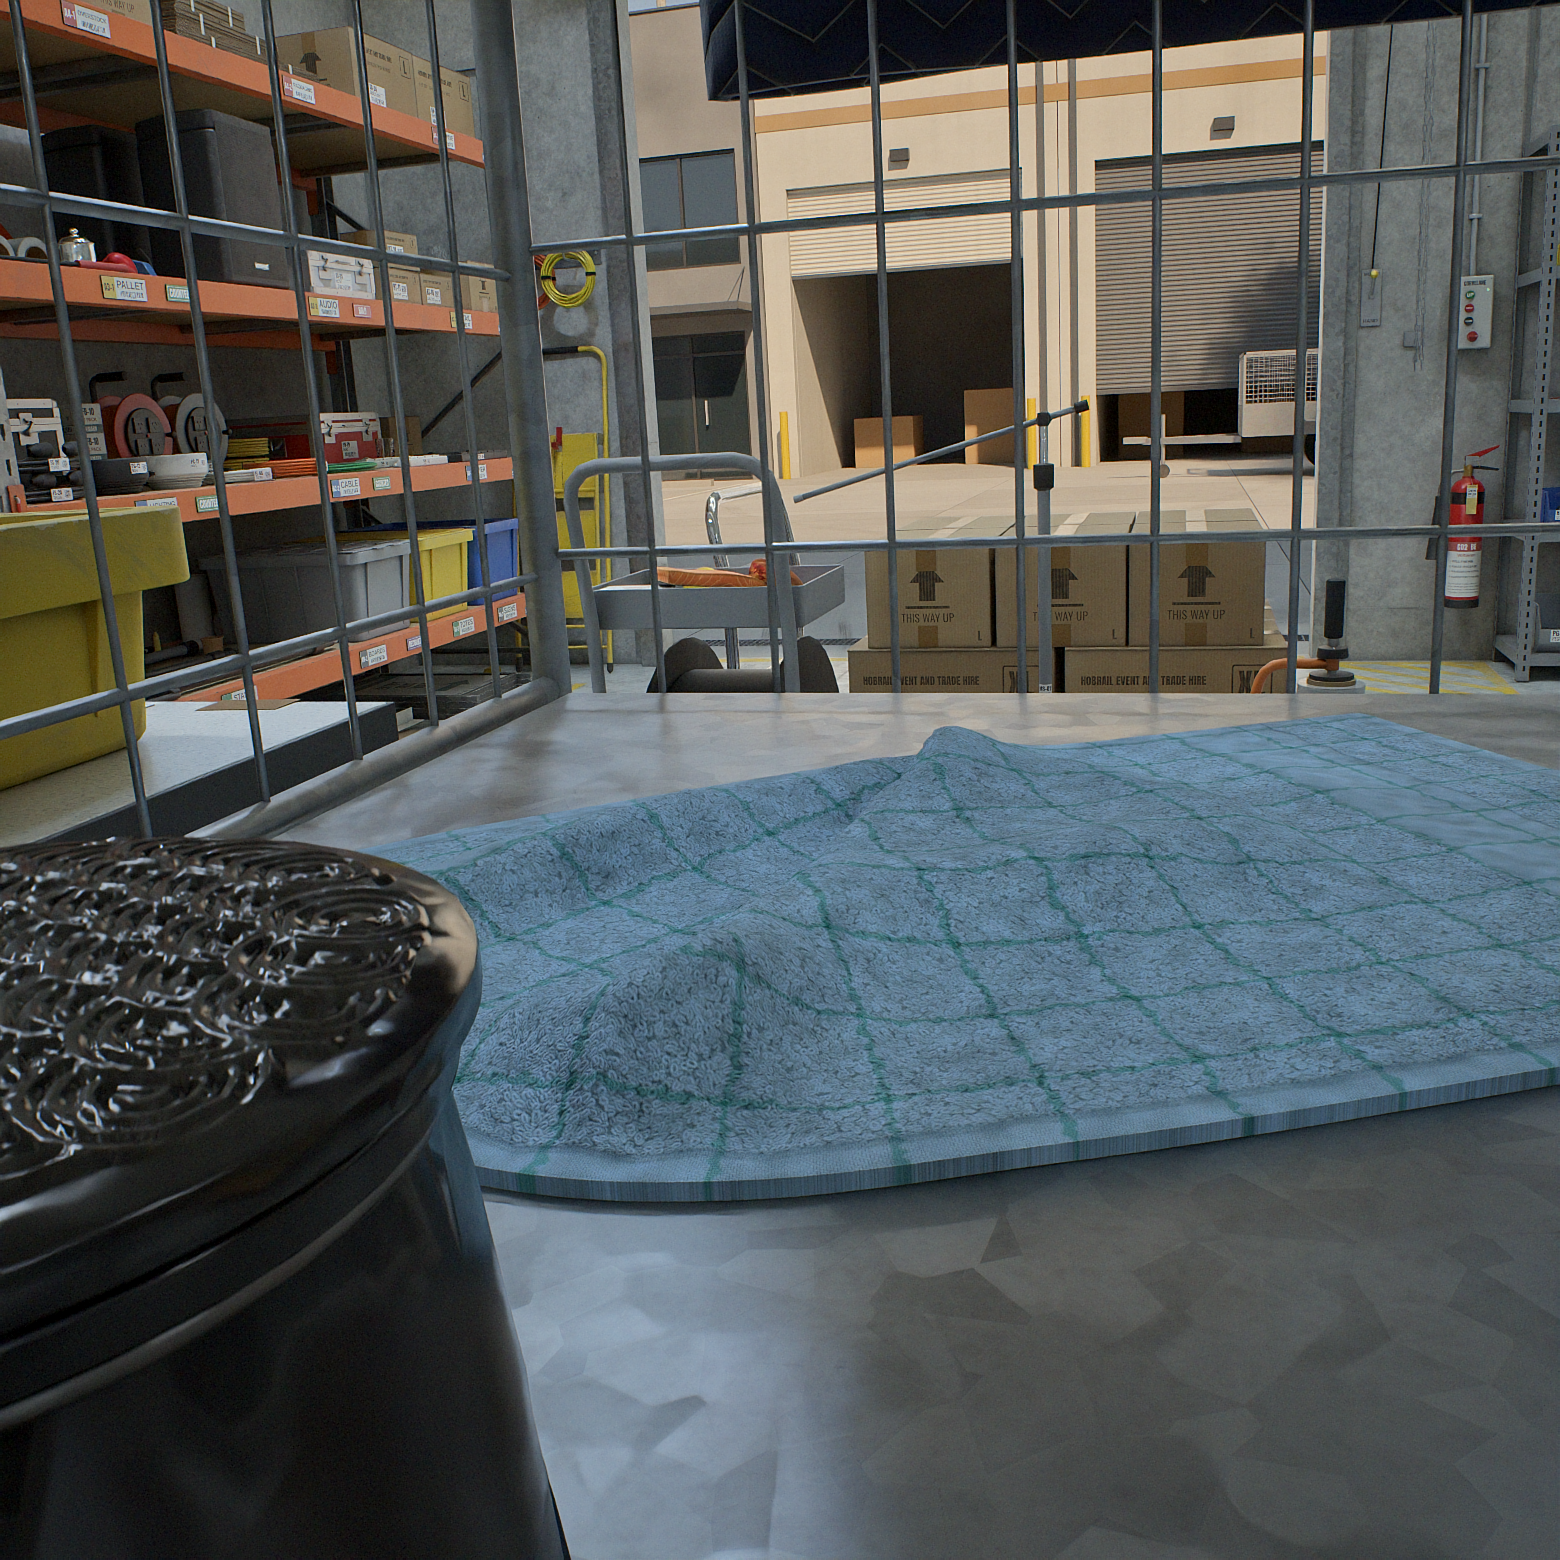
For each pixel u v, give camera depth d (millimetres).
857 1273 232
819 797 468
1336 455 5237
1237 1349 208
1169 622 3243
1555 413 5066
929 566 3357
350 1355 89
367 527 5538
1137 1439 191
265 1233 81
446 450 6257
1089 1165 261
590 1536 180
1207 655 3230
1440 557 639
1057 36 659
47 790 589
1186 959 343
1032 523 3760
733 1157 263
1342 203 5022
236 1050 88
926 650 3398
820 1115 277
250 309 3876
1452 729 572
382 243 600
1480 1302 215
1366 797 462
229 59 3761
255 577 4563
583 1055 278
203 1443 80
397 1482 92
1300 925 361
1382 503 5297
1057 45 660
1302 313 628
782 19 674
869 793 477
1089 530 3477
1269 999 318
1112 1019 313
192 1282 77
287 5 5476
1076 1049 299
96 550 445
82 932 108
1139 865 382
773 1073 287
